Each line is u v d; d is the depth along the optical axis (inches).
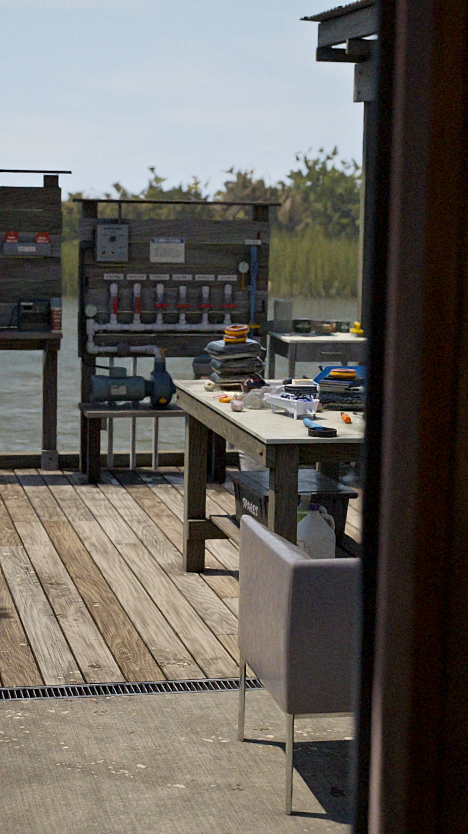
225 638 260.25
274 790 195.13
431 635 74.78
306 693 185.19
